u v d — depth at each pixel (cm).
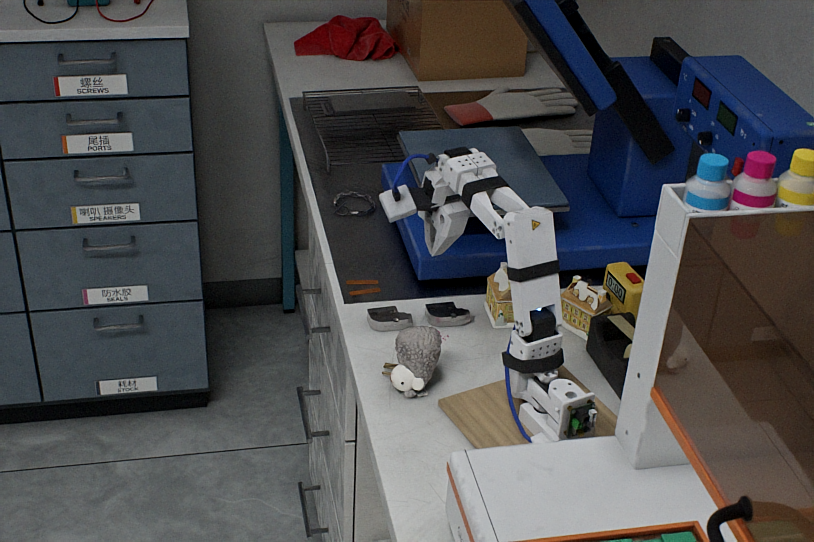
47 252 218.2
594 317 145.0
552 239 126.7
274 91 256.7
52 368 233.4
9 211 213.2
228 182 267.3
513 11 151.8
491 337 149.9
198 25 244.7
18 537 217.7
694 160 181.7
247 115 258.7
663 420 111.0
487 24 218.6
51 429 244.5
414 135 174.4
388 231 172.0
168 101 205.7
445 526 120.2
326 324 177.8
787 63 152.0
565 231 164.3
